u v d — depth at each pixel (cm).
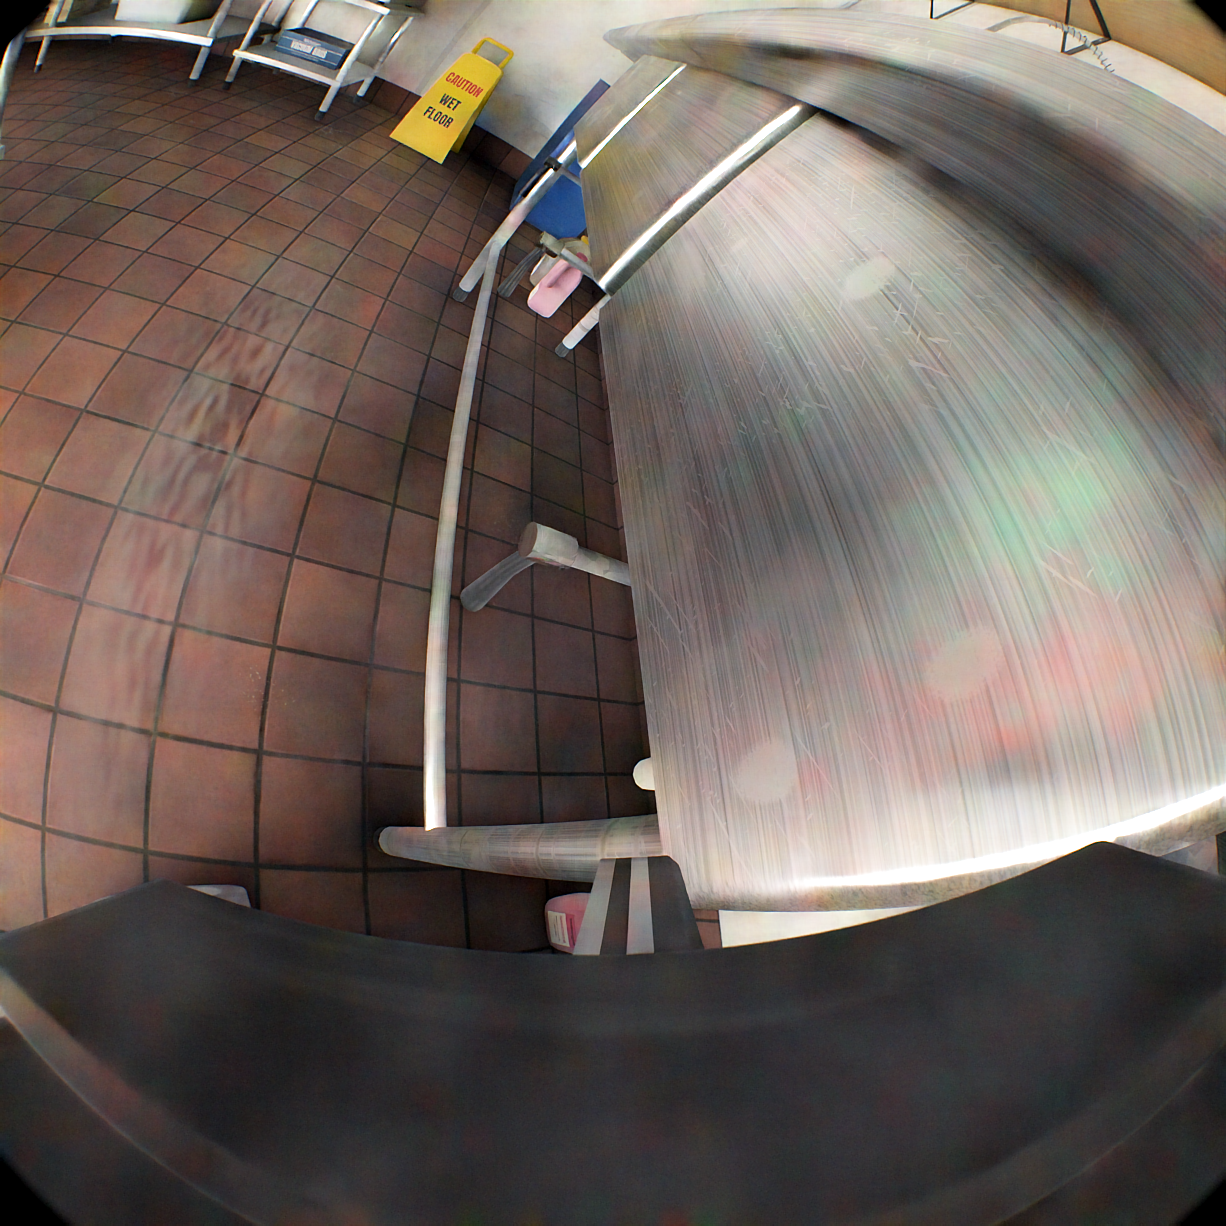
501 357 123.0
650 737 22.7
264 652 59.2
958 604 13.2
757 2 100.4
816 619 17.3
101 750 37.2
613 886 6.8
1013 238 11.9
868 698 15.0
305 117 99.5
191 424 58.8
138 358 52.1
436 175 141.3
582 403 141.3
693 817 19.5
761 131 26.4
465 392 75.2
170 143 56.5
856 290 18.0
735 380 23.1
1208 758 6.1
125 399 49.7
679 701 21.6
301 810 54.8
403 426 91.8
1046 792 9.8
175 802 42.7
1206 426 6.8
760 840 16.8
